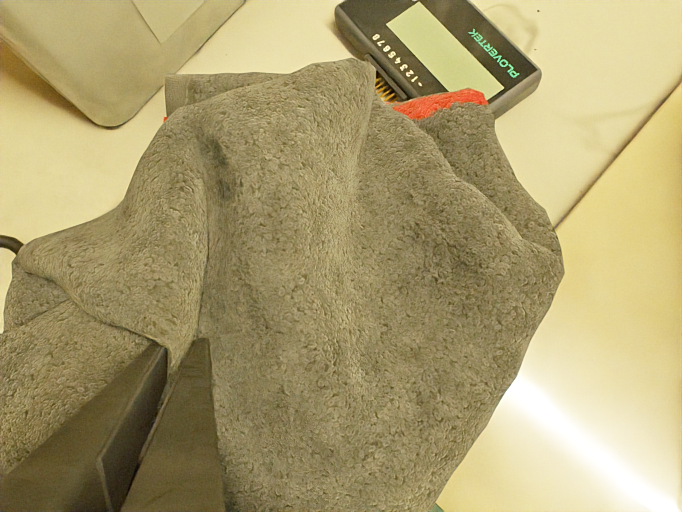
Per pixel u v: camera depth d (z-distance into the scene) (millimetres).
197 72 271
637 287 211
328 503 181
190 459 127
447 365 190
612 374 203
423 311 199
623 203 220
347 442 180
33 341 192
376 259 206
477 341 190
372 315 200
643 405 199
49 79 232
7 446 174
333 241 193
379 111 226
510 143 242
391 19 249
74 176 263
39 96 278
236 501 192
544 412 203
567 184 234
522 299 186
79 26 212
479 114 207
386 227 208
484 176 205
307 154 187
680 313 207
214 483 119
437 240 197
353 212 210
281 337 179
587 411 201
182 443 133
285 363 180
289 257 179
